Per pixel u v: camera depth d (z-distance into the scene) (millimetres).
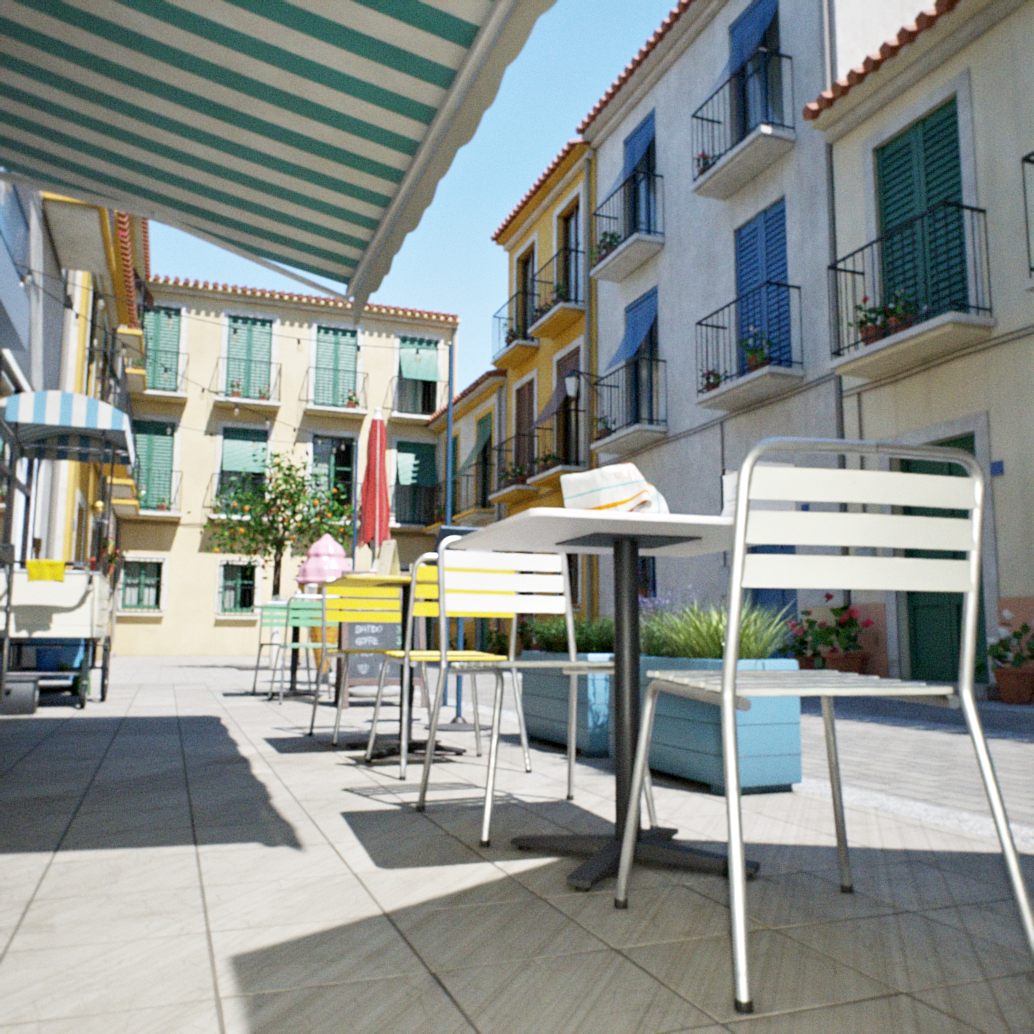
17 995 1276
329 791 2969
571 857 2100
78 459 7518
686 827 2444
